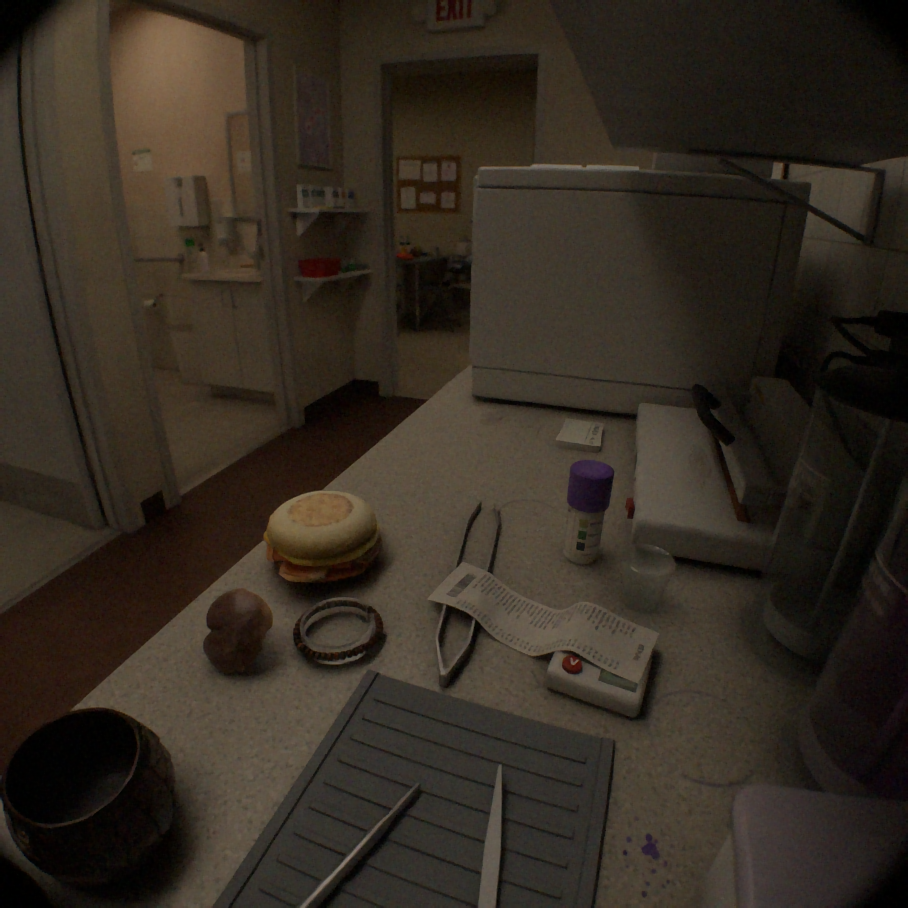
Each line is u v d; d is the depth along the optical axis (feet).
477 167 19.578
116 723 0.875
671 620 1.373
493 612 1.371
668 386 2.596
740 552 1.517
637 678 1.117
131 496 6.776
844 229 1.950
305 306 10.038
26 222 5.277
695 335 2.462
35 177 5.026
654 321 2.497
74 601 5.581
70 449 6.382
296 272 9.594
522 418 2.725
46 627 5.174
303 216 9.237
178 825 0.850
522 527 1.776
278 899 0.747
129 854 0.700
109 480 6.566
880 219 1.842
